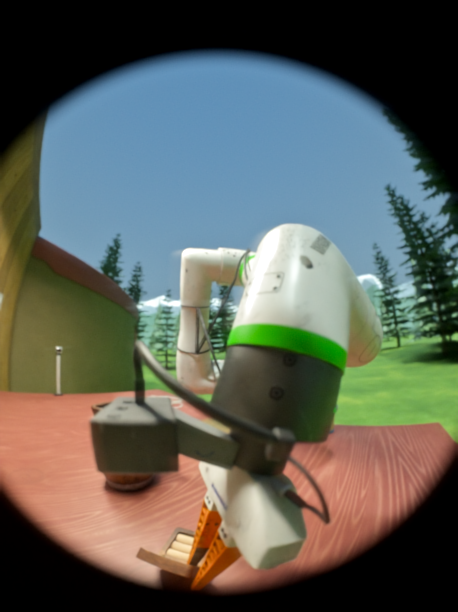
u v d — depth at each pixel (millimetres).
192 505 220
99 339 2313
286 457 71
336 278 116
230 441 106
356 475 225
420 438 234
